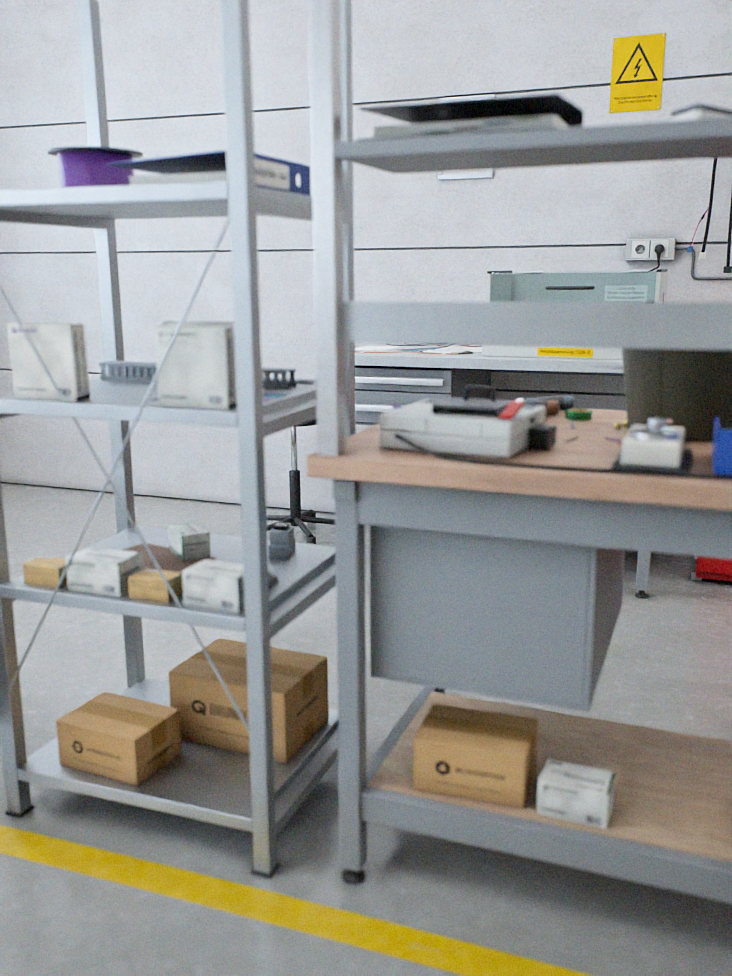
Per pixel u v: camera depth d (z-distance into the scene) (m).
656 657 2.929
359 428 4.515
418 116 1.623
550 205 3.975
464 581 1.693
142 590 1.878
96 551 1.974
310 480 4.673
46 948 1.702
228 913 1.784
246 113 1.564
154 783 2.010
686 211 3.793
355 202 4.279
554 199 3.965
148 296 4.778
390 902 1.811
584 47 3.799
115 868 1.920
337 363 1.602
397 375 3.579
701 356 1.693
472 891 1.841
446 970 1.638
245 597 1.764
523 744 1.782
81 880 1.886
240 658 2.231
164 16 4.418
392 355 3.539
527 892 1.838
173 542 2.162
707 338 1.400
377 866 1.918
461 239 4.141
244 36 1.540
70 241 4.874
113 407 1.779
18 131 4.841
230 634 3.132
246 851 1.970
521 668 1.690
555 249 4.007
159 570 1.826
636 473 1.476
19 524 4.510
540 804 1.741
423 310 1.547
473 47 3.951
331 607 3.374
